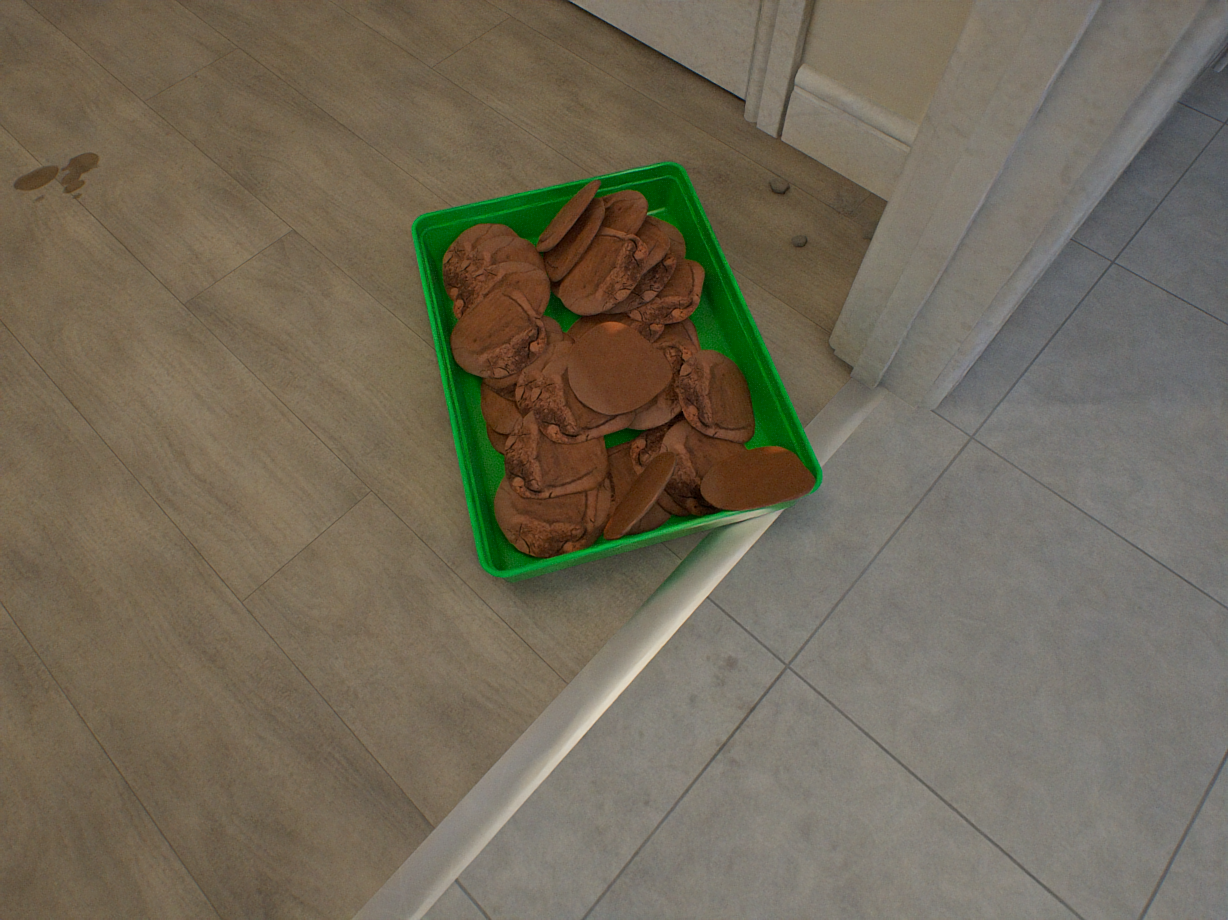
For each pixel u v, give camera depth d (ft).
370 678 2.051
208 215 2.859
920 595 2.127
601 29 3.330
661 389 2.256
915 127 2.560
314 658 2.079
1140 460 2.307
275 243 2.787
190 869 1.848
